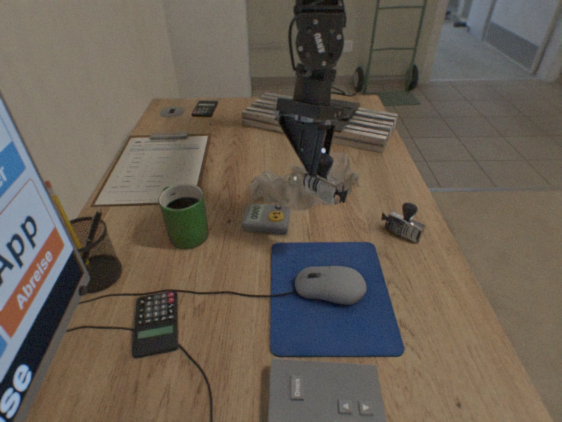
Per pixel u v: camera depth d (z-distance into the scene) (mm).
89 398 490
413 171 890
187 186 697
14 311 343
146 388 499
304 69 527
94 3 874
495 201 2002
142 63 1181
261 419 466
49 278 399
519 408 470
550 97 3037
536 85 3238
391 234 722
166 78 1434
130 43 1086
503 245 1746
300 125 580
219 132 1062
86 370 520
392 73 3271
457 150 2420
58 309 413
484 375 504
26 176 366
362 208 785
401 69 3249
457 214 1925
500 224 1859
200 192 684
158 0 1345
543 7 3260
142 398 489
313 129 571
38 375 377
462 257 672
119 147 1004
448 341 544
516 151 2396
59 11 733
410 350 534
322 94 556
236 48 1493
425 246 695
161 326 562
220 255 687
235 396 488
